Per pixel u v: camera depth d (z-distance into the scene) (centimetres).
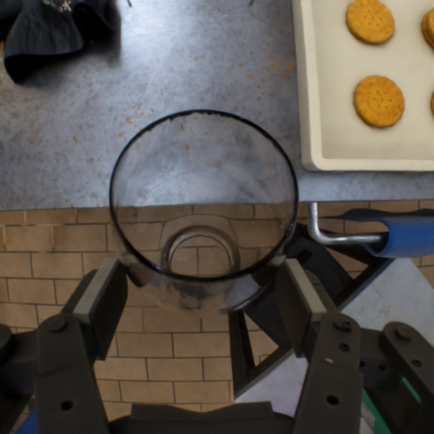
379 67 24.8
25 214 113.3
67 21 23.6
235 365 51.6
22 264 114.1
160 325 116.7
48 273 114.6
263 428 5.0
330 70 24.7
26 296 114.7
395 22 24.7
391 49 24.8
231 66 25.0
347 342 7.2
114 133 24.9
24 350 6.7
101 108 24.8
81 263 114.8
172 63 24.8
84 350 6.5
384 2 24.5
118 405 117.7
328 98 24.8
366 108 24.1
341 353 6.8
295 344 9.5
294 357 41.9
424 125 25.1
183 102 25.0
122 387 117.4
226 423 5.1
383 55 24.8
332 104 24.8
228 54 24.9
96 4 20.7
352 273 117.9
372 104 24.1
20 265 114.1
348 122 24.9
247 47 24.9
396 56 24.8
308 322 8.6
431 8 24.7
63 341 6.6
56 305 115.2
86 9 20.1
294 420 5.3
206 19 24.7
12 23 22.5
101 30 24.5
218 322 117.2
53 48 22.6
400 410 6.9
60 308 115.3
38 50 21.8
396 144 25.1
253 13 24.8
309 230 28.1
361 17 23.8
